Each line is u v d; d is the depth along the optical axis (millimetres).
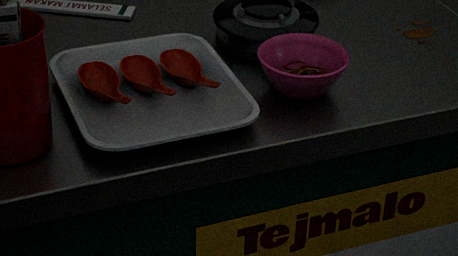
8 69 797
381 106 970
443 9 1186
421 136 975
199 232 943
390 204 1038
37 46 810
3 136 833
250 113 912
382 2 1199
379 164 998
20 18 790
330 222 1014
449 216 1089
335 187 990
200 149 887
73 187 830
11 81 805
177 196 908
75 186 831
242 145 896
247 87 995
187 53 1020
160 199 901
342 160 973
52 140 887
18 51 794
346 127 931
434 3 1201
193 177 879
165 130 908
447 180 1055
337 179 985
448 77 1029
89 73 989
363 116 951
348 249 1048
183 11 1156
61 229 871
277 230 987
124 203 863
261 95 981
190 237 943
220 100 959
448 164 1042
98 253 905
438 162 1034
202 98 964
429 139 1009
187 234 939
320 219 1005
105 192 847
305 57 1015
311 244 1020
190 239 944
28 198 816
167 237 930
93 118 920
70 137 898
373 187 1012
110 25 1114
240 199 943
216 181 894
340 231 1028
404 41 1103
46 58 835
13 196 814
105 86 974
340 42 1096
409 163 1016
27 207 821
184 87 983
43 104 845
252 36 1024
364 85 1007
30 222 830
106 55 1020
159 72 979
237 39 1036
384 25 1140
